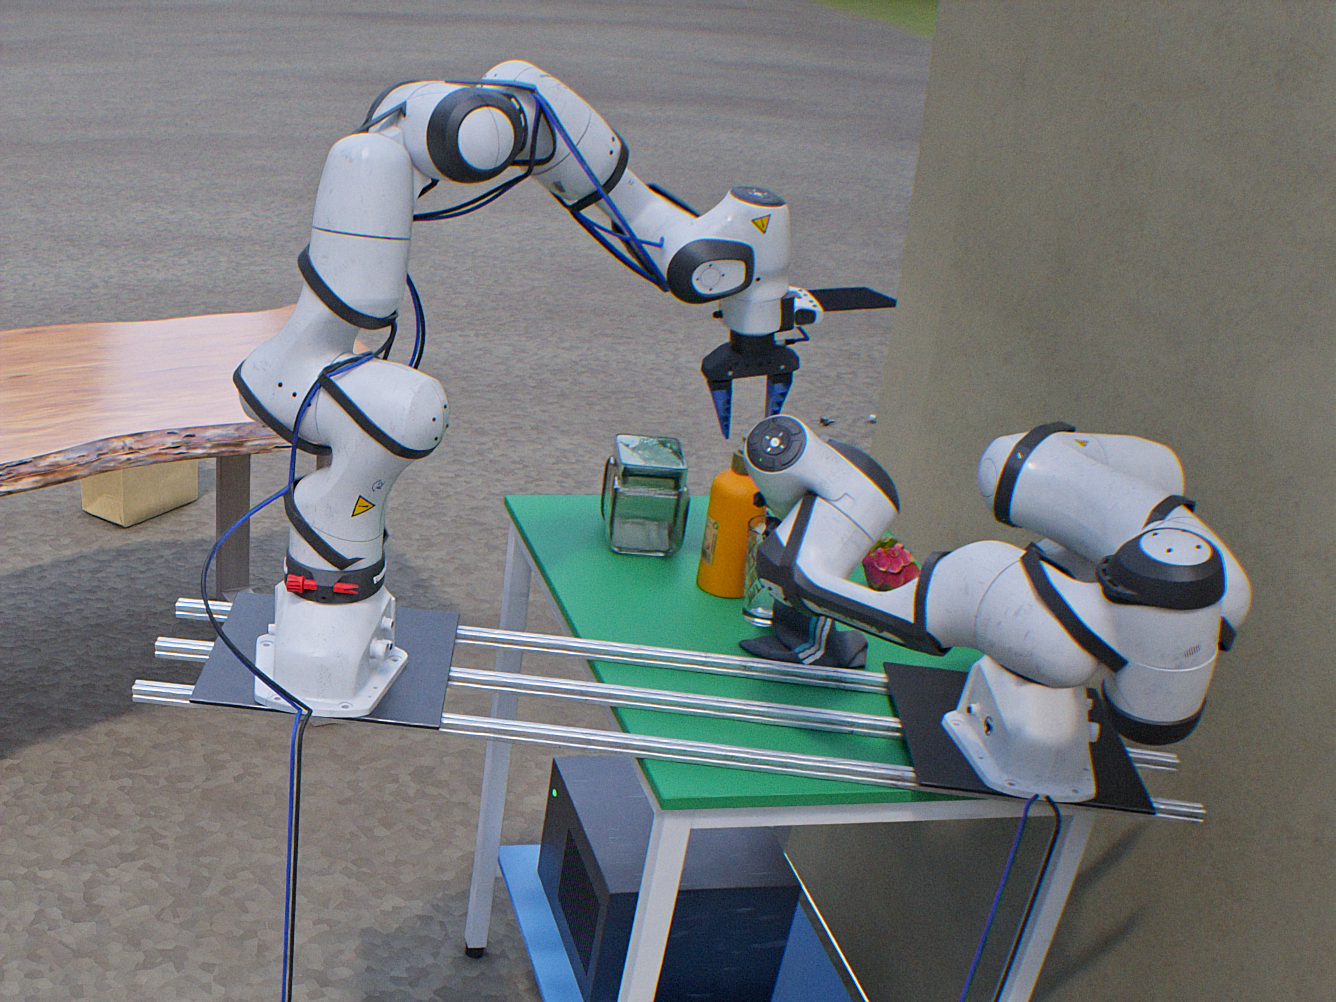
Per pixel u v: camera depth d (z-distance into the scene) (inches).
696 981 94.01
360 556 71.86
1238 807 65.66
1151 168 68.15
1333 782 58.65
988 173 84.43
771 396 77.47
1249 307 62.00
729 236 70.15
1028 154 79.66
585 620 81.77
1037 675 54.13
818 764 68.20
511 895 105.47
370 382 66.74
